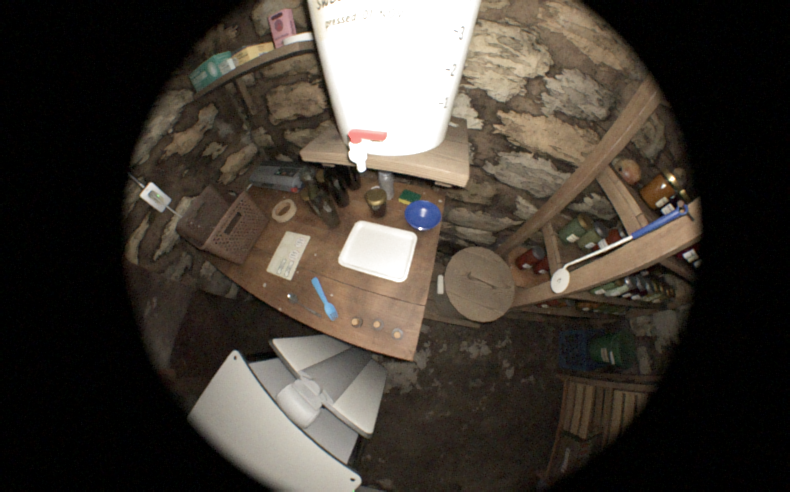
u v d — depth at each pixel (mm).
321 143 311
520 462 458
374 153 284
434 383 857
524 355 941
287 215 552
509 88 325
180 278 372
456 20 107
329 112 517
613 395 339
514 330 1050
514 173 551
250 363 242
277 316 985
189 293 881
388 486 406
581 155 378
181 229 322
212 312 867
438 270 1013
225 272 423
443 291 687
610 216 510
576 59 180
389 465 511
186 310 787
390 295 455
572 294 401
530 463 434
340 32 109
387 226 578
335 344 574
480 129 468
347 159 296
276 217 542
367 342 382
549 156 443
